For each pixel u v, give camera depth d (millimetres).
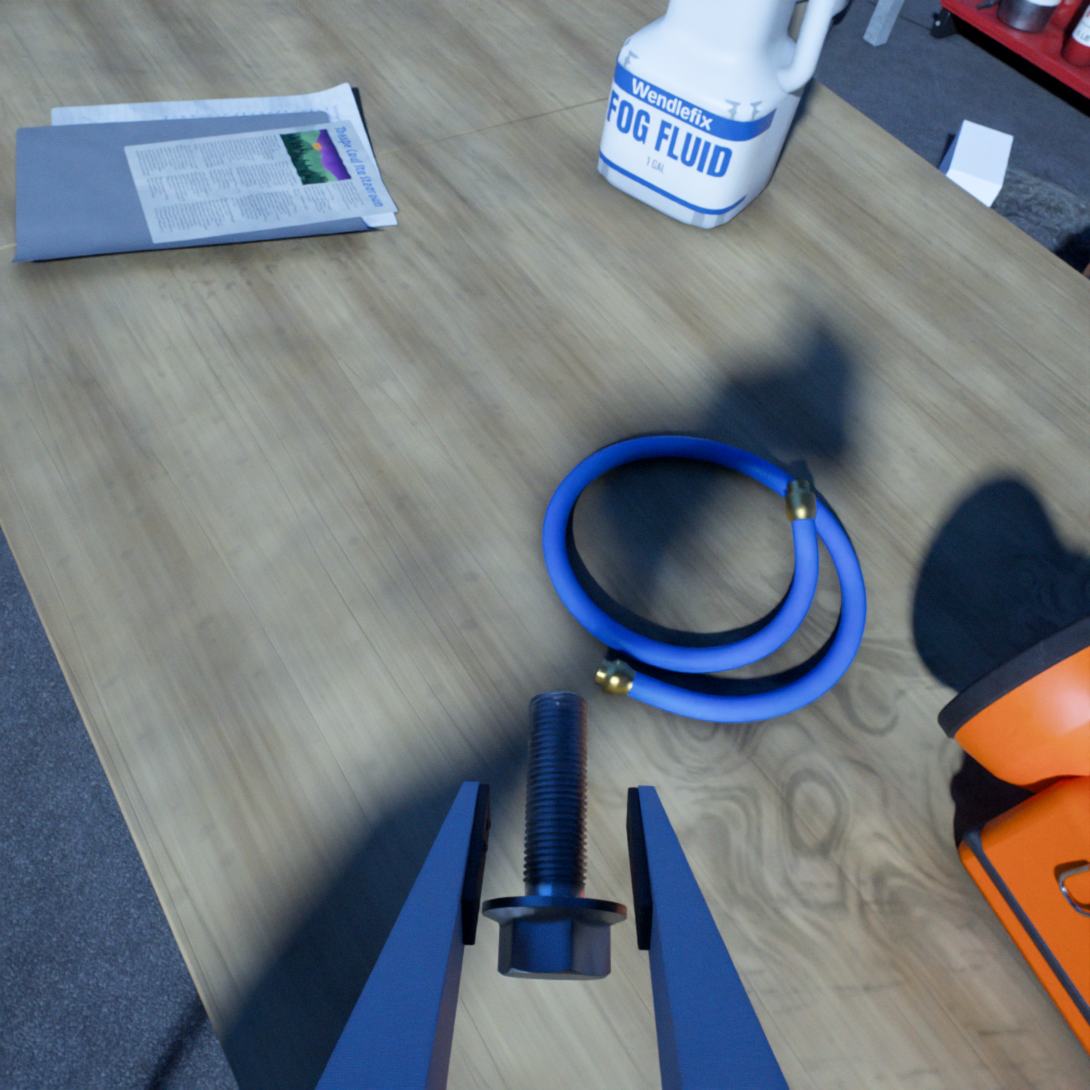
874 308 800
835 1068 447
